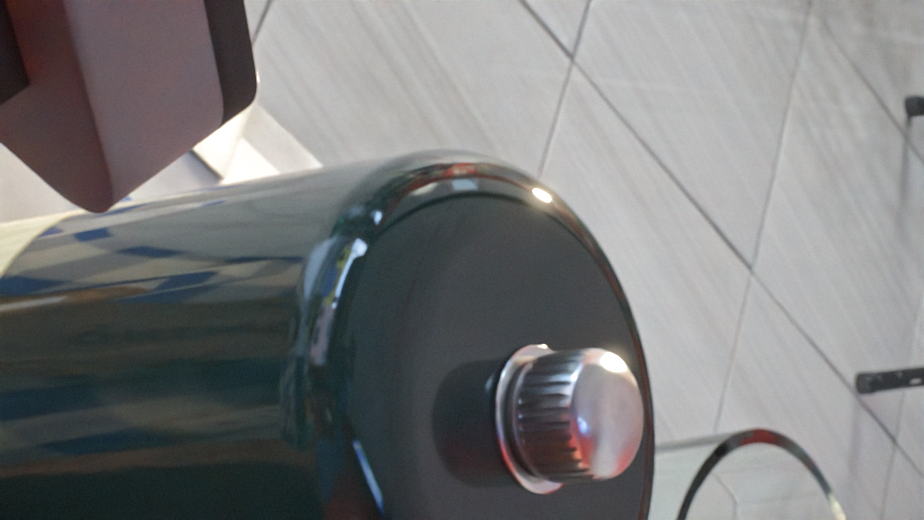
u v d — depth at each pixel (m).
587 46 1.973
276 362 0.207
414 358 0.209
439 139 1.777
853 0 2.427
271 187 0.228
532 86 1.894
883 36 2.479
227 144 0.456
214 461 0.210
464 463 0.213
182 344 0.215
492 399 0.218
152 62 0.073
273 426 0.206
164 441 0.214
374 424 0.205
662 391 2.008
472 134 1.815
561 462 0.216
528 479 0.220
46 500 0.224
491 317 0.219
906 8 2.540
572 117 1.939
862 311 2.357
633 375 0.239
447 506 0.210
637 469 0.238
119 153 0.075
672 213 2.058
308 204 0.219
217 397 0.211
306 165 0.478
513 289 0.223
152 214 0.236
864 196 2.392
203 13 0.074
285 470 0.205
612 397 0.217
